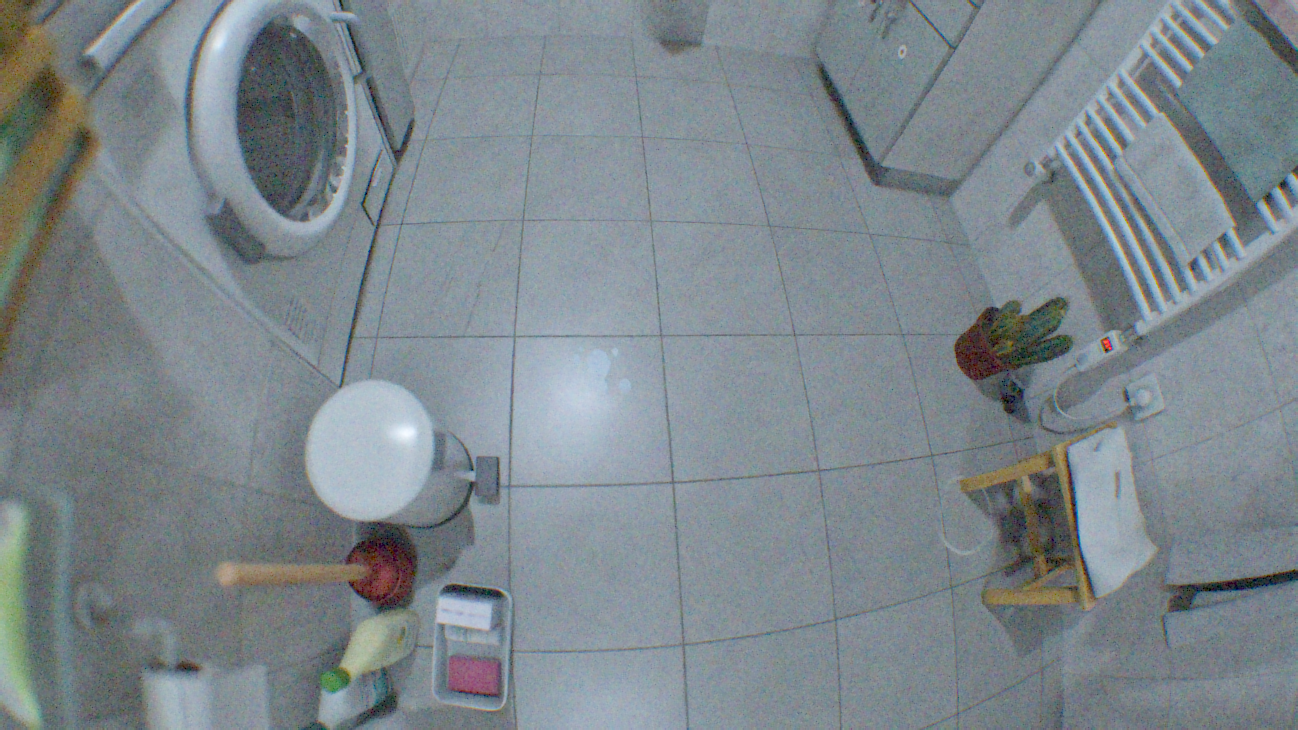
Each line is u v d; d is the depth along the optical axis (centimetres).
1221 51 28.1
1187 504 48.0
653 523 81.9
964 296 111.6
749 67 144.7
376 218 100.3
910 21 91.1
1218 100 32.6
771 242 111.3
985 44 77.1
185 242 41.1
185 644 29.2
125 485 26.7
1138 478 62.0
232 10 38.1
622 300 100.6
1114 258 70.5
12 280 12.7
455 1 126.3
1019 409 98.5
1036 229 94.1
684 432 89.6
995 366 90.5
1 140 10.1
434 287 97.9
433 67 131.9
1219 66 29.9
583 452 86.3
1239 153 30.9
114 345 26.9
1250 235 35.0
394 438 56.5
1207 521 42.1
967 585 79.1
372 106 92.9
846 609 76.8
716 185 117.6
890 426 93.6
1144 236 57.1
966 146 107.8
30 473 16.0
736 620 75.2
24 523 10.9
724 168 120.7
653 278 103.6
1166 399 56.9
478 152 115.9
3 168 10.8
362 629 54.6
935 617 76.1
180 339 36.3
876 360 100.2
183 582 31.8
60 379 20.3
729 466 87.5
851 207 120.0
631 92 131.5
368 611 69.4
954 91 91.2
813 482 87.3
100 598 19.8
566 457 85.6
